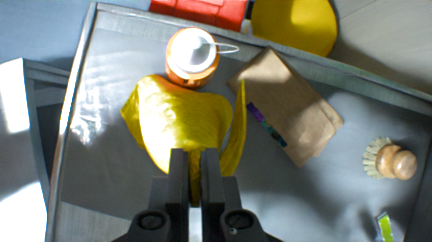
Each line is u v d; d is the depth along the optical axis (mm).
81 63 451
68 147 459
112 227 468
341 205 494
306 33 955
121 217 468
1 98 596
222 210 108
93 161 463
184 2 582
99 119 461
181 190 115
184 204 109
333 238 495
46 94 1177
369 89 494
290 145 466
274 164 480
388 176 452
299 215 489
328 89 488
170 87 357
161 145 199
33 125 628
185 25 458
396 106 499
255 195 482
